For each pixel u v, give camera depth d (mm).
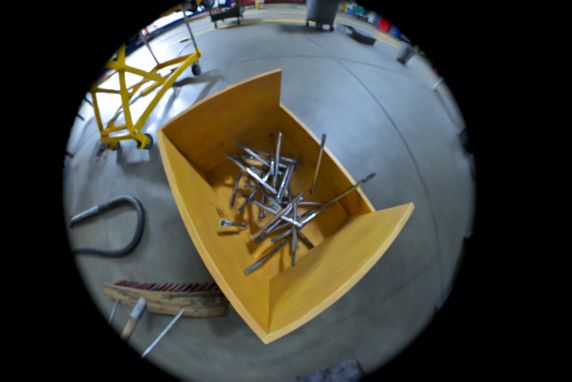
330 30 1106
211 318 333
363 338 287
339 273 180
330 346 291
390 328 283
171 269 378
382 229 194
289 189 408
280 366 270
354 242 237
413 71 937
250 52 769
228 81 640
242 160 405
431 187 448
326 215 413
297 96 586
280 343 306
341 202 410
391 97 634
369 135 522
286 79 633
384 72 761
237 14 1028
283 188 406
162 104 619
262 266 374
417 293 313
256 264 252
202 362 264
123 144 549
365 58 825
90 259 352
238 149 470
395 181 458
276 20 1254
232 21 1345
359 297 343
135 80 834
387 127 543
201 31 1225
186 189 221
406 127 554
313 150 391
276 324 147
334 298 142
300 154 473
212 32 1115
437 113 658
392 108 596
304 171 454
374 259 154
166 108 602
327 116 548
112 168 505
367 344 274
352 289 354
